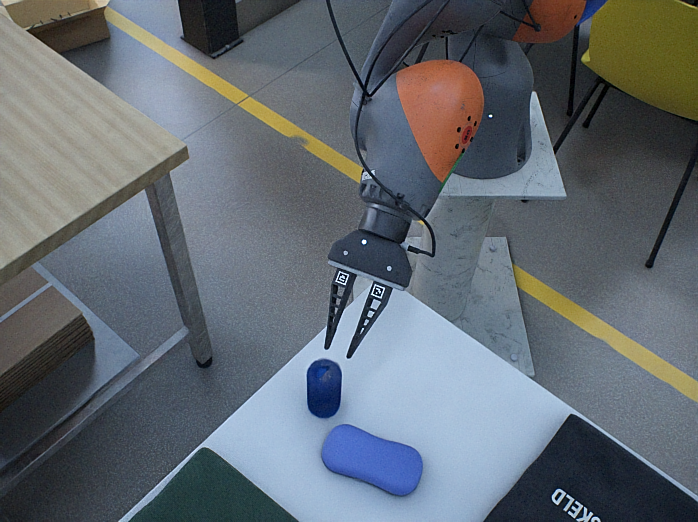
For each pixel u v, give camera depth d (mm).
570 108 2502
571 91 2439
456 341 997
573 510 839
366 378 955
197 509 824
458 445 901
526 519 829
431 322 1015
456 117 846
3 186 1174
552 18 1142
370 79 903
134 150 1237
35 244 1101
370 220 877
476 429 915
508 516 827
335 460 859
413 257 2089
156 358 1650
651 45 1691
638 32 1692
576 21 1182
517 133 1391
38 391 1573
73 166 1208
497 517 825
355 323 1009
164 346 1670
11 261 1080
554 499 847
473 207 1564
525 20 1152
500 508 832
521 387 955
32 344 1525
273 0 2786
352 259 888
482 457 892
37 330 1547
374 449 868
